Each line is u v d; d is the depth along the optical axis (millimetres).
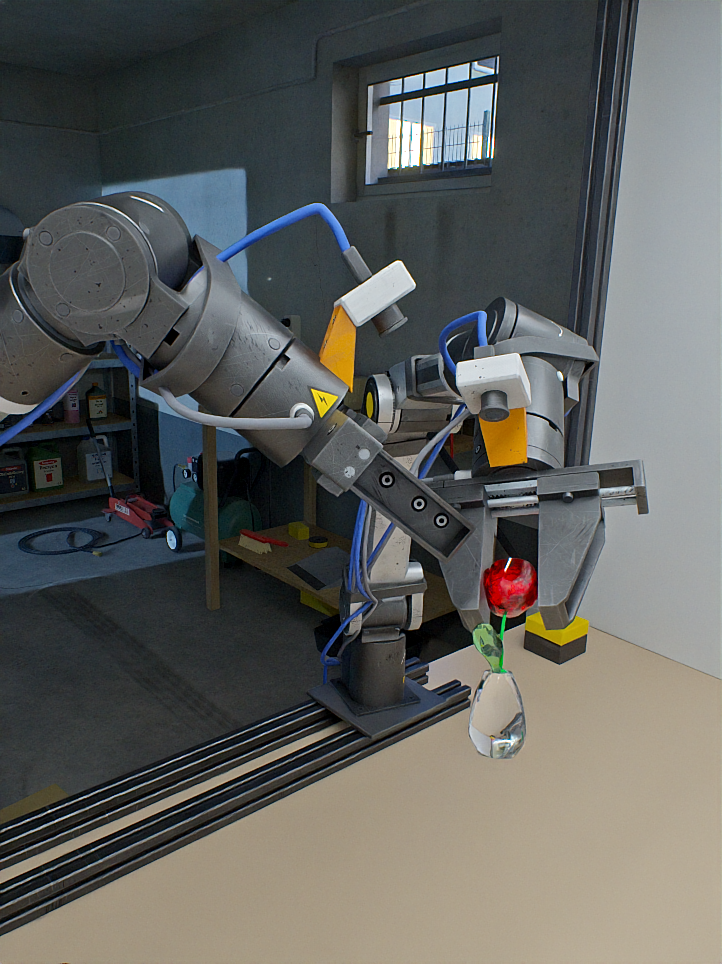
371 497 384
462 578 442
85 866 716
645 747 969
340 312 387
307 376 380
